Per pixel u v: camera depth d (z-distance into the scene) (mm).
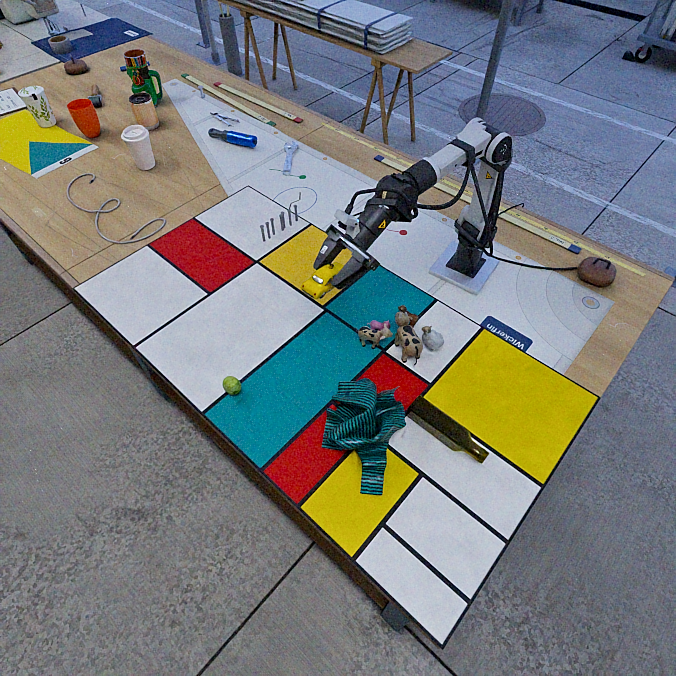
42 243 1398
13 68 2138
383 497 928
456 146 927
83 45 2295
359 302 1248
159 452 1829
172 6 4861
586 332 1185
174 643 1443
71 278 1308
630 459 1808
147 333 1184
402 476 954
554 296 1261
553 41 4286
